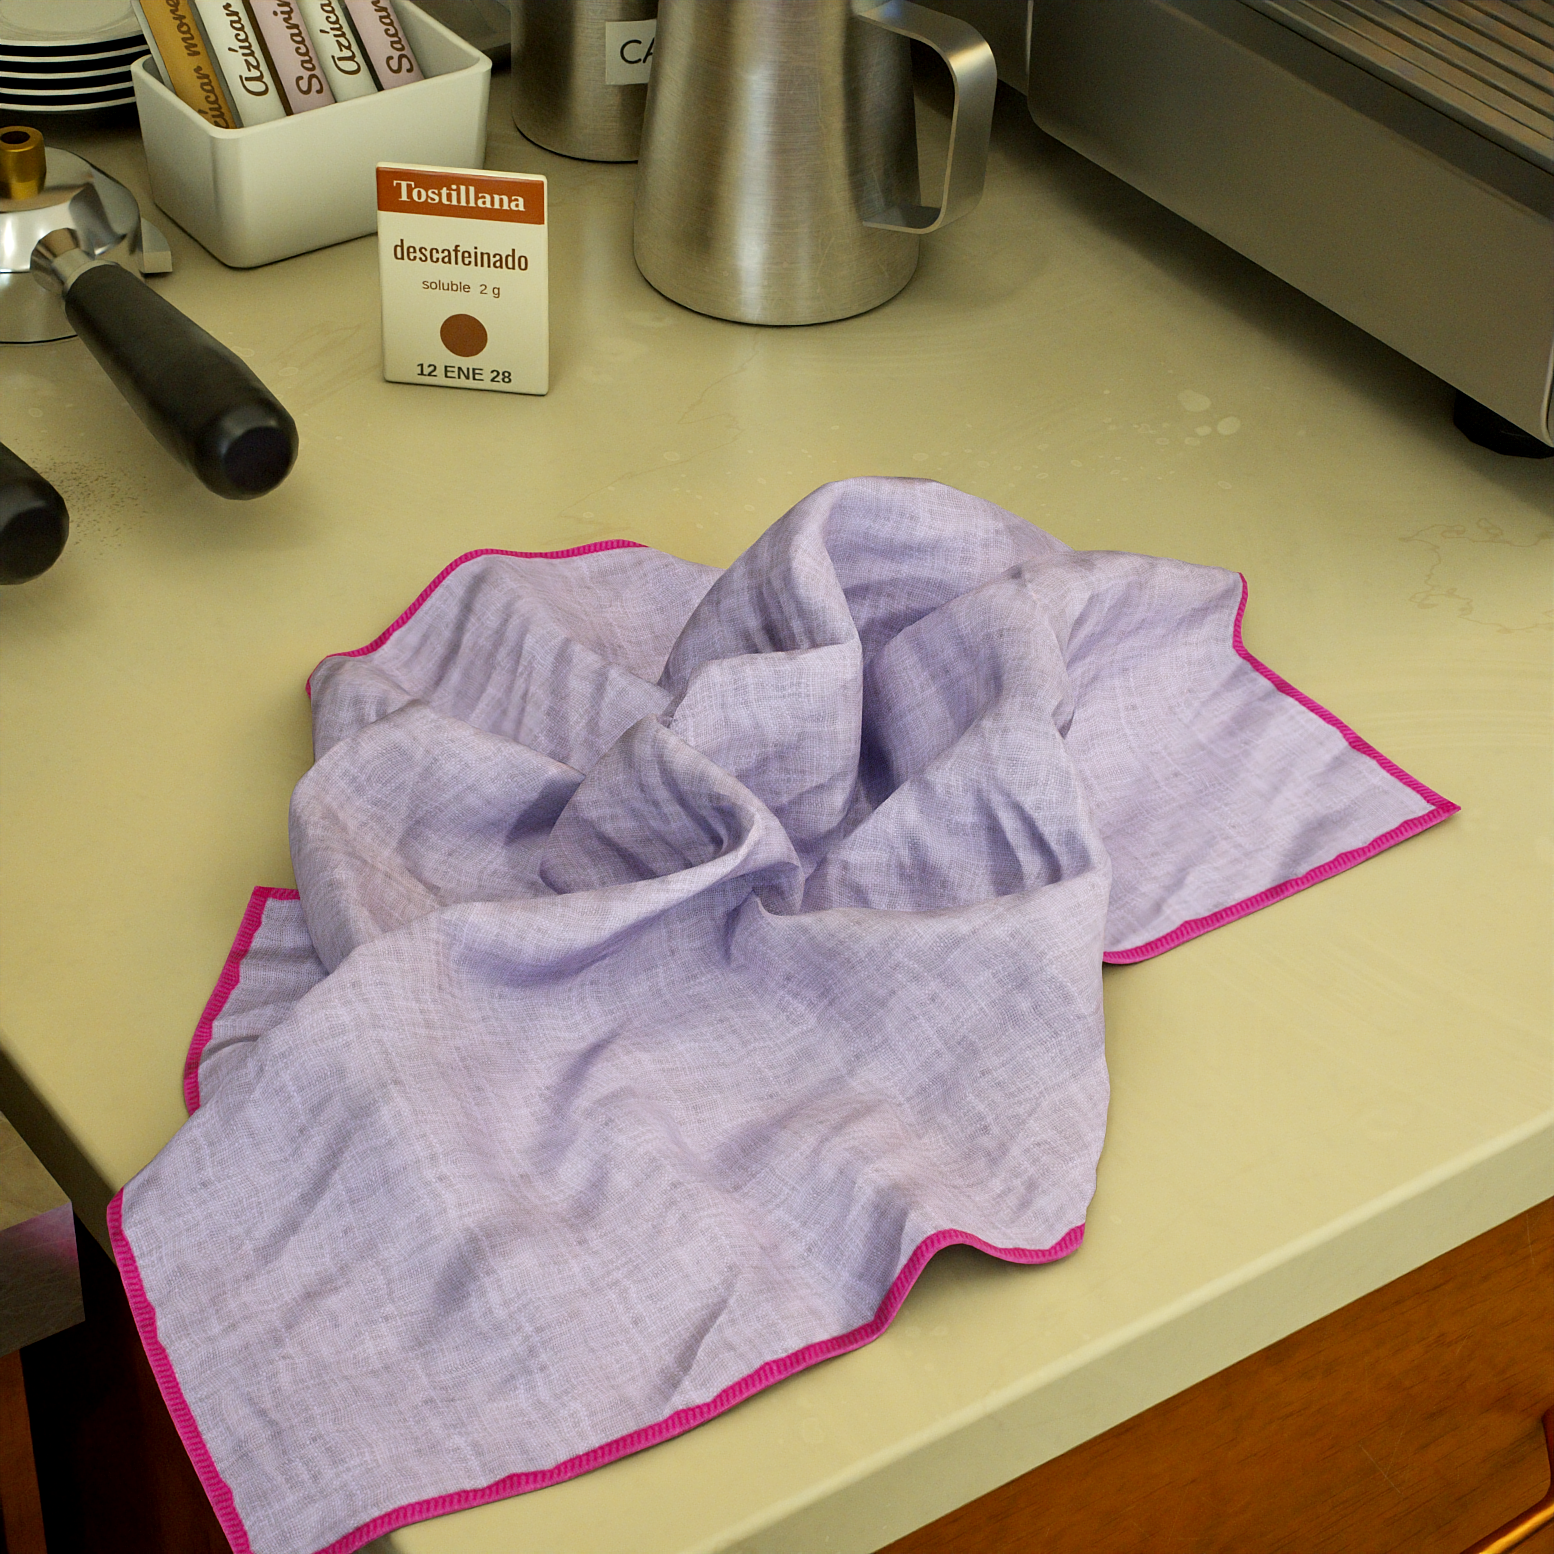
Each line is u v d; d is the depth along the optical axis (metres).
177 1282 0.789
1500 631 1.005
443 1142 0.791
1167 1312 0.791
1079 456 1.072
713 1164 0.820
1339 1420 0.922
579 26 1.183
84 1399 0.964
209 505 1.037
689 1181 0.800
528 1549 0.731
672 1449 0.754
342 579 1.009
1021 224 1.187
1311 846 0.922
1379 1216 0.821
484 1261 0.777
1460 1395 0.953
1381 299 1.038
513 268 1.065
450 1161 0.790
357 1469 0.746
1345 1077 0.854
